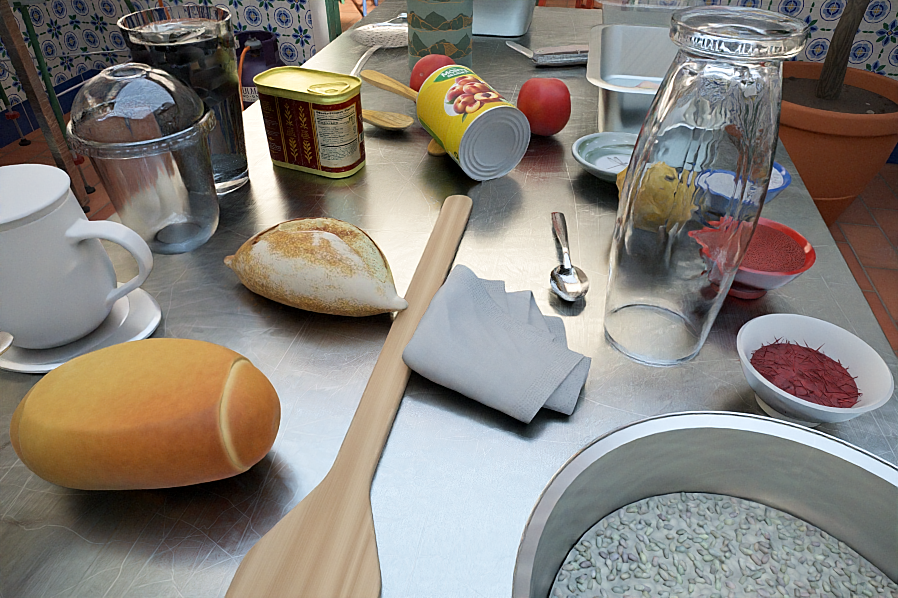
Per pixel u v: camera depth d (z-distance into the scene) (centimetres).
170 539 29.3
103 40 297.9
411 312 41.8
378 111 69.3
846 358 35.5
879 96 202.4
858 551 24.9
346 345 40.2
